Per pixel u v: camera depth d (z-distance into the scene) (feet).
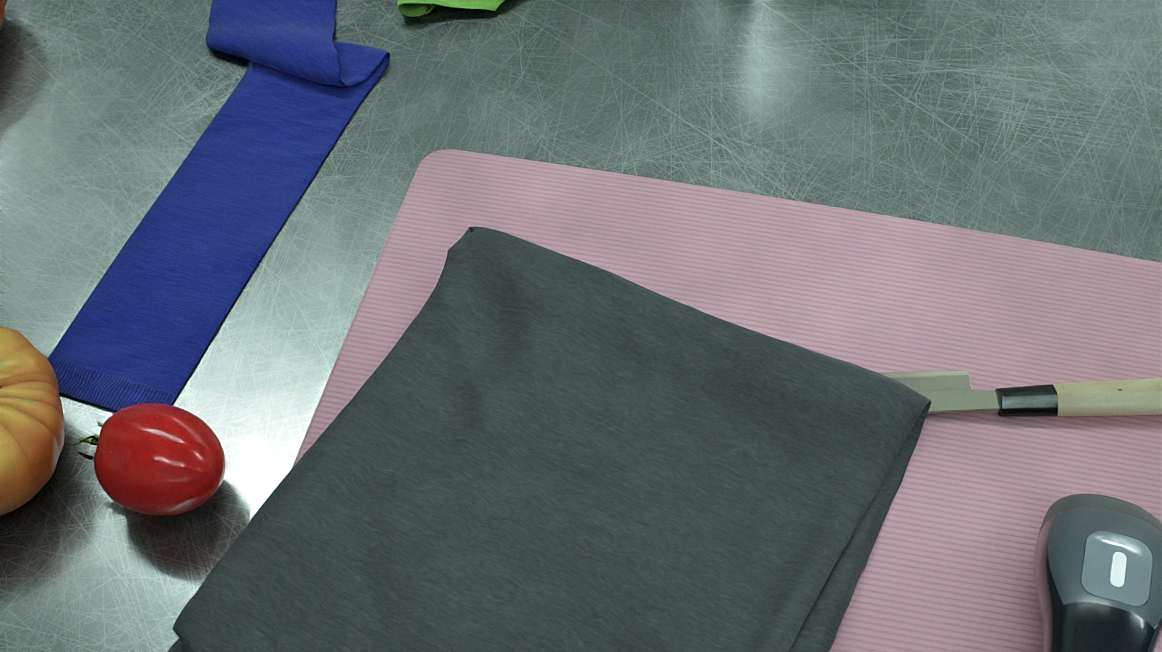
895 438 2.199
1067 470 2.228
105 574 2.143
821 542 2.101
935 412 2.274
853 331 2.391
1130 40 2.837
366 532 2.138
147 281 2.474
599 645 2.036
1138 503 2.190
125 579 2.138
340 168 2.636
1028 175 2.611
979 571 2.126
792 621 2.025
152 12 2.921
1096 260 2.480
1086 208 2.563
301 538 2.105
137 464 2.066
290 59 2.754
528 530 2.144
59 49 2.862
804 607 2.038
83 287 2.479
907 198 2.577
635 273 2.468
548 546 2.128
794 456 2.211
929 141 2.662
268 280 2.480
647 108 2.717
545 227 2.532
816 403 2.230
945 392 2.294
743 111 2.711
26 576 2.140
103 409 2.324
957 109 2.713
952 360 2.355
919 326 2.396
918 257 2.485
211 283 2.469
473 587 2.088
